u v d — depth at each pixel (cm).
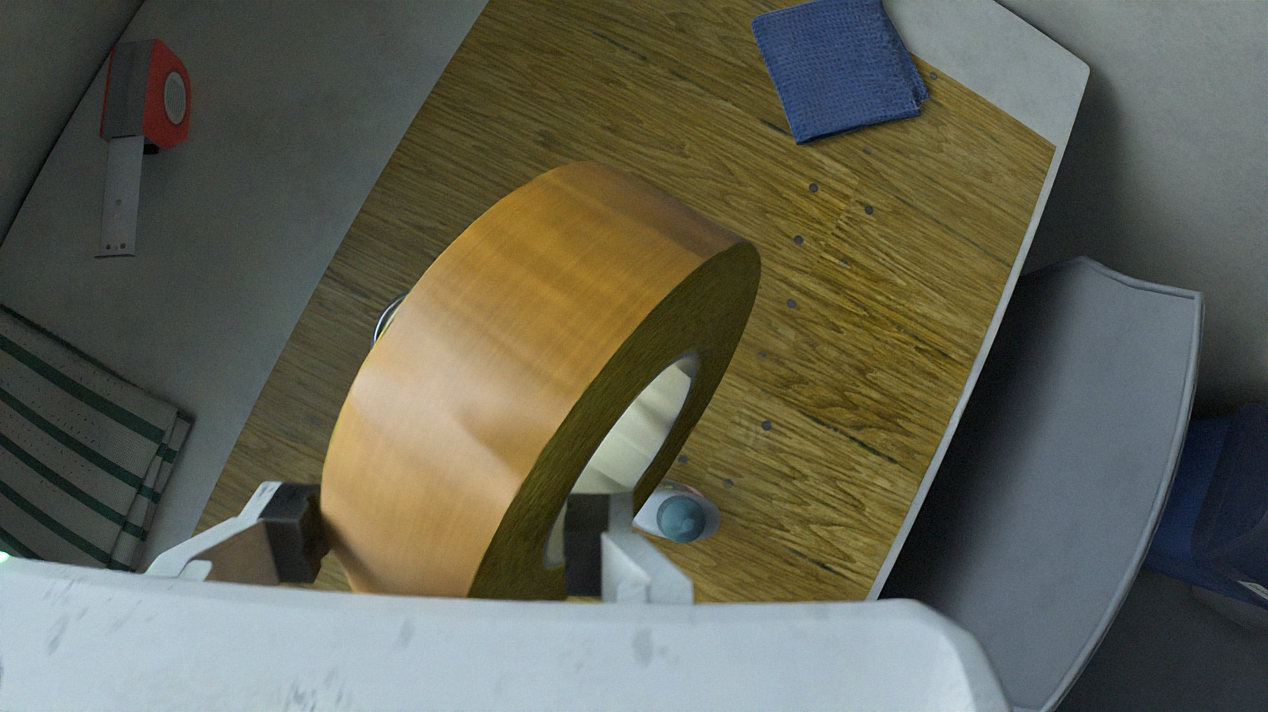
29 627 11.4
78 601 12.1
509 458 14.4
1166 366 53.7
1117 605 49.0
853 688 11.3
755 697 11.2
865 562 54.6
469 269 15.5
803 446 54.7
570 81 55.1
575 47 55.3
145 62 45.8
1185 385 51.1
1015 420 69.4
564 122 54.8
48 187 50.9
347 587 51.1
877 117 55.8
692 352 20.0
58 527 47.2
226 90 52.8
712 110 55.9
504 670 11.6
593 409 15.4
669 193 55.2
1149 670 133.0
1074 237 92.9
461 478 14.7
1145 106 64.2
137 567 49.8
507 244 15.8
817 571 54.2
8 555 48.7
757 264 20.6
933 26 58.5
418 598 13.1
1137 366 56.6
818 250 55.9
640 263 15.9
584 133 54.9
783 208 55.9
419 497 15.2
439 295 15.4
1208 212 72.1
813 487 54.6
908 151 57.2
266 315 52.0
